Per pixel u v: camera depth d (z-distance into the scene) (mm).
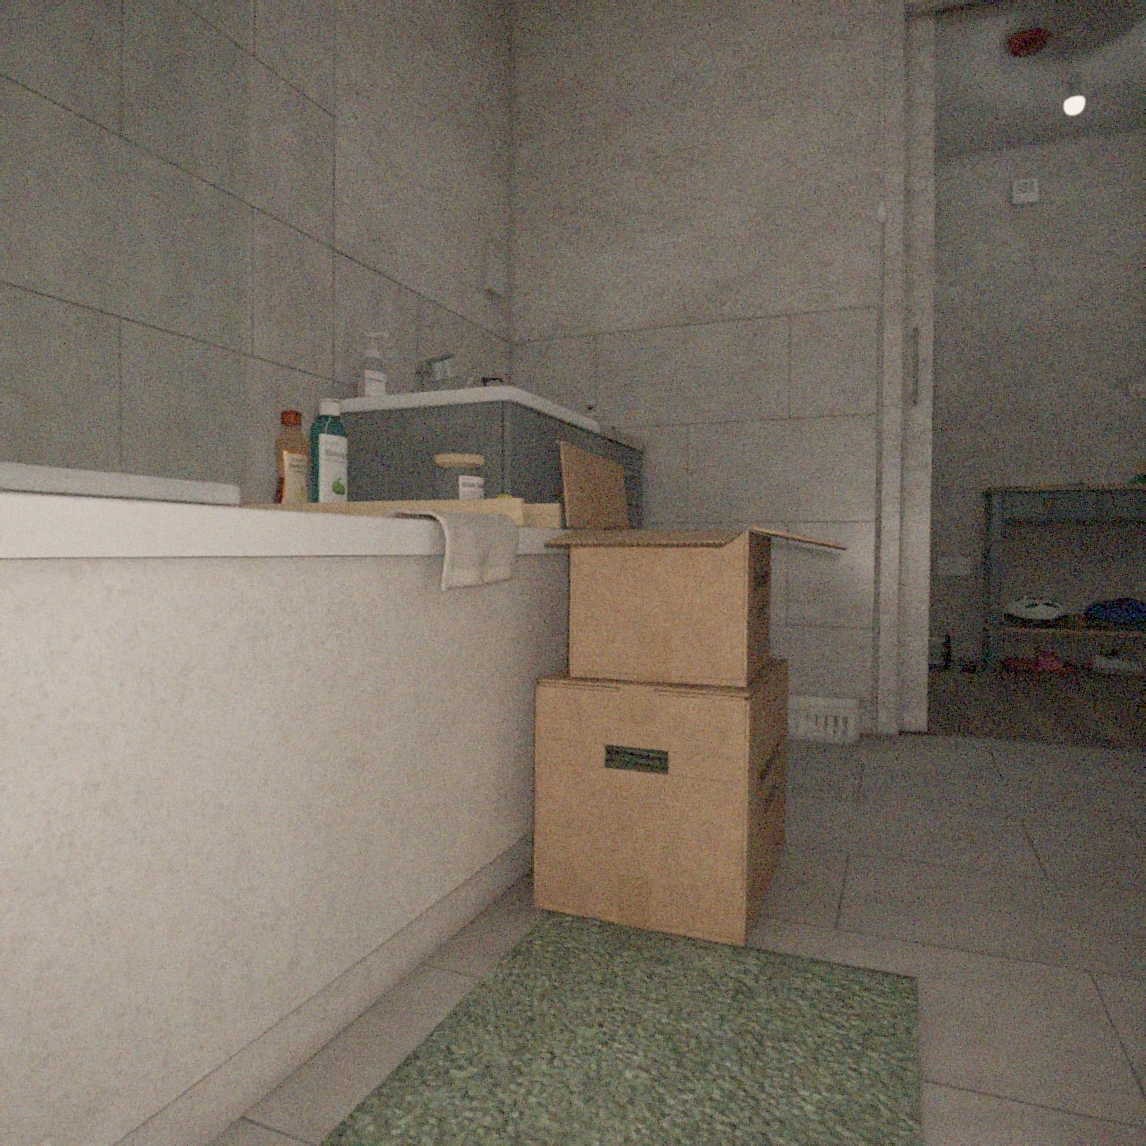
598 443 2119
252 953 688
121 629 566
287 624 723
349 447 1796
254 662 686
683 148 2425
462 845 1024
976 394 3748
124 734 570
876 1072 774
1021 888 1214
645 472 2489
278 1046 757
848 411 2254
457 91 2327
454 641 998
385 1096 738
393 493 1754
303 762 745
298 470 1368
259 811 694
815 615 2304
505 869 1202
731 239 2377
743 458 2372
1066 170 3577
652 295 2476
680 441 2444
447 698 985
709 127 2393
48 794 517
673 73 2431
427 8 2170
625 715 1082
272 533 687
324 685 772
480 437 1667
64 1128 527
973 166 3723
